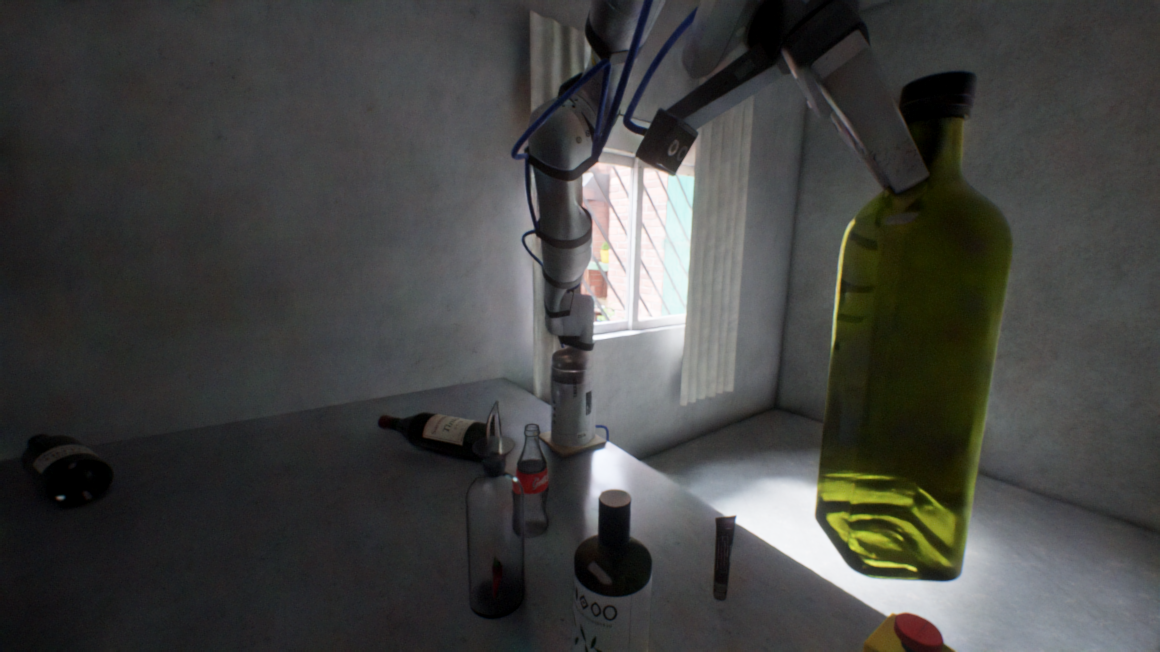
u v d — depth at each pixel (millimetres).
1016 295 2152
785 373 3138
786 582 606
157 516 716
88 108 1017
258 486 807
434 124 1481
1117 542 1804
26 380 1025
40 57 965
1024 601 1488
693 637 518
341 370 1427
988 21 2134
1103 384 1958
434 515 735
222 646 493
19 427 1030
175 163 1119
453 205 1563
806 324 2984
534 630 522
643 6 366
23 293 1002
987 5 2131
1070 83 1947
